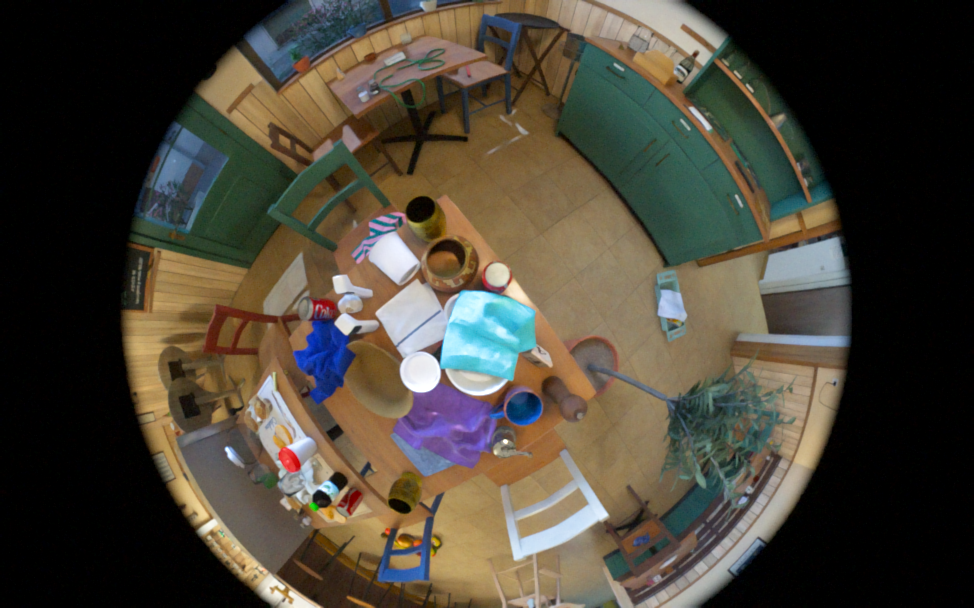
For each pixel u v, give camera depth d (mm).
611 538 1222
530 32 815
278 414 549
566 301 1306
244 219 946
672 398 447
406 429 545
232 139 401
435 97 1317
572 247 1318
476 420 526
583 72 682
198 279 752
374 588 926
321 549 1001
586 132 1070
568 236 1320
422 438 510
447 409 547
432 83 1152
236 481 370
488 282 444
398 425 549
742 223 521
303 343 560
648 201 1061
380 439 550
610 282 1310
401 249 496
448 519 1246
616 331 1299
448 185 1332
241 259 1158
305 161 710
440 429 498
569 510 1248
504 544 1232
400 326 553
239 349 701
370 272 567
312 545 956
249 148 572
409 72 602
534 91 1374
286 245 1322
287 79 411
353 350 514
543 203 1328
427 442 543
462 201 1328
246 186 772
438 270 557
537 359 498
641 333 1299
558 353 560
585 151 1218
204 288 865
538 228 1322
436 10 449
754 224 449
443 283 491
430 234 494
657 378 1287
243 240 1068
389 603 784
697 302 1307
